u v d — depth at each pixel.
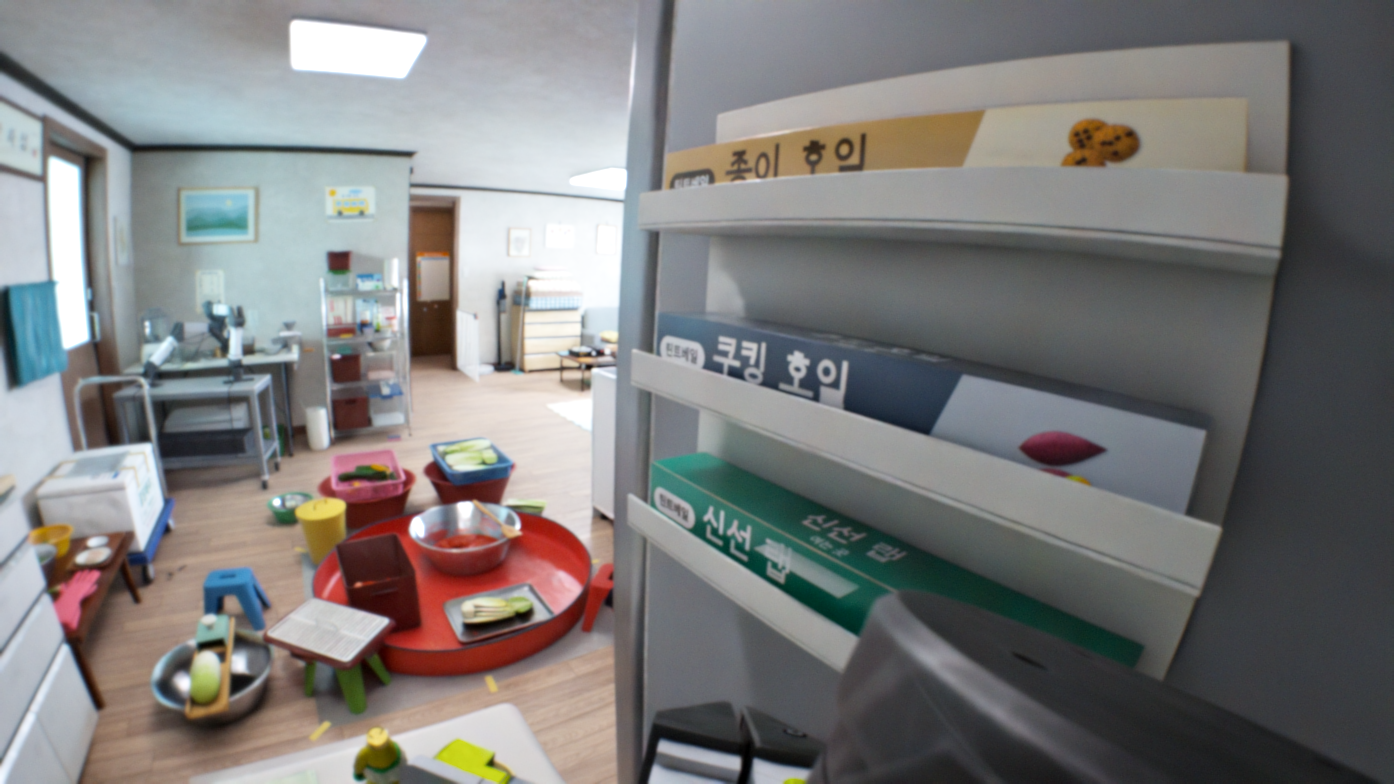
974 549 0.269
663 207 0.347
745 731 0.171
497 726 0.478
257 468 3.245
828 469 0.344
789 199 0.265
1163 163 0.146
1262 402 0.164
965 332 0.264
